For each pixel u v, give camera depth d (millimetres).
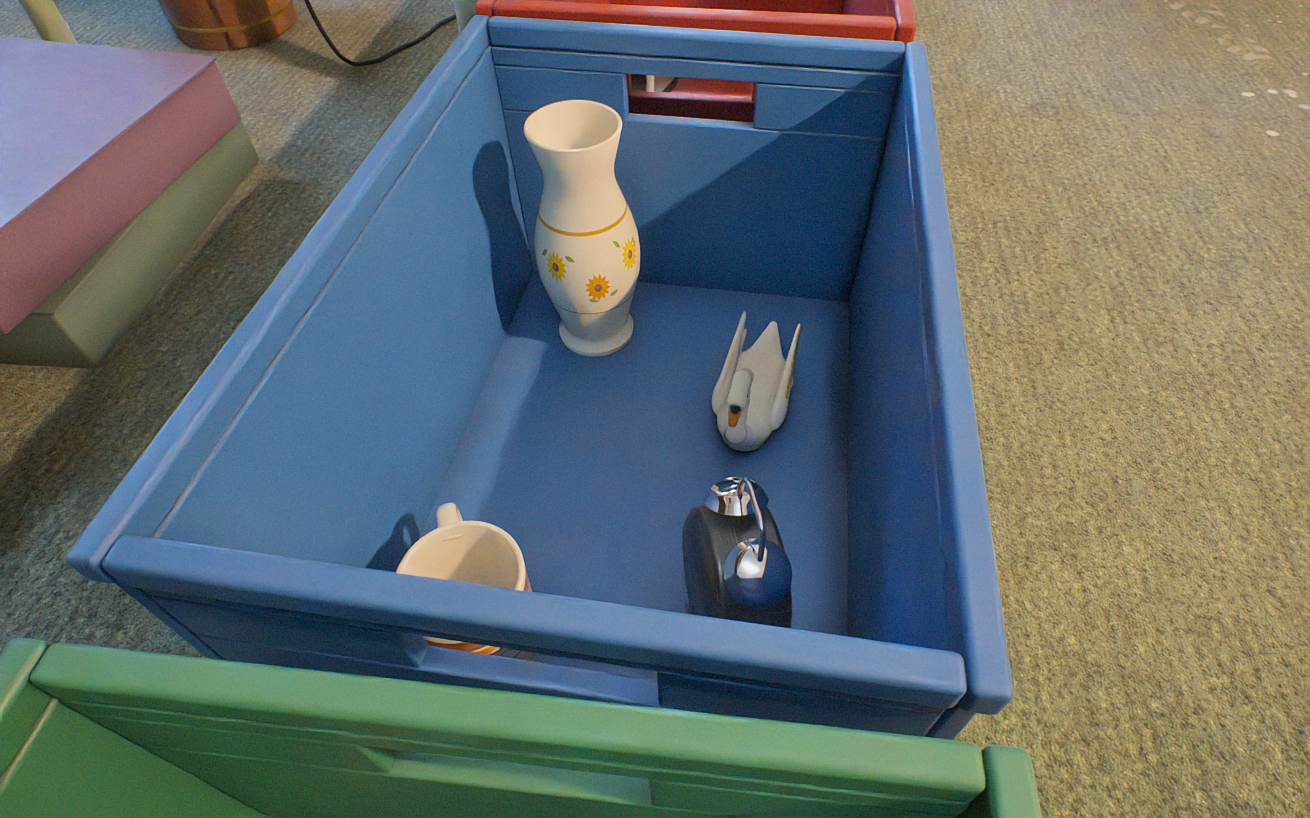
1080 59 1138
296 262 414
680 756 251
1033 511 624
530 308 769
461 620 282
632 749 252
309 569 293
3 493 640
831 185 674
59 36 977
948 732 303
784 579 442
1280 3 1264
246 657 370
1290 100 1056
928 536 344
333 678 266
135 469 325
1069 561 594
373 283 482
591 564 581
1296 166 950
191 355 744
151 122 769
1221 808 481
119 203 747
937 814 270
